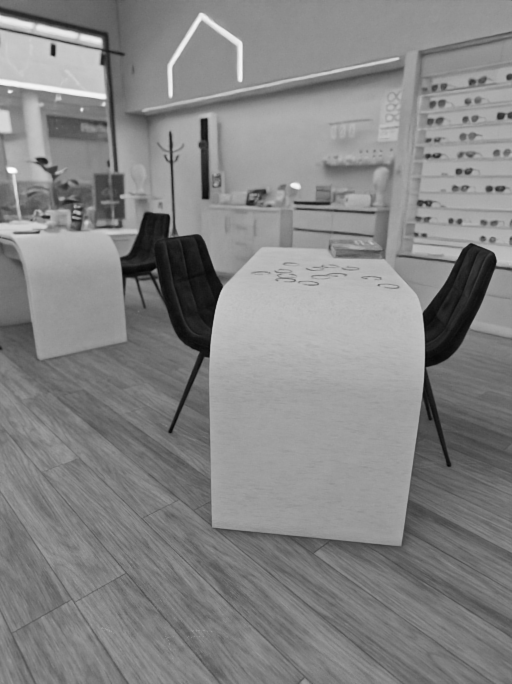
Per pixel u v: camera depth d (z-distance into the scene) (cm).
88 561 138.9
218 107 584.5
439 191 388.5
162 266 189.8
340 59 407.2
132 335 350.1
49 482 175.5
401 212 393.7
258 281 159.8
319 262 203.0
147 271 377.5
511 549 145.8
